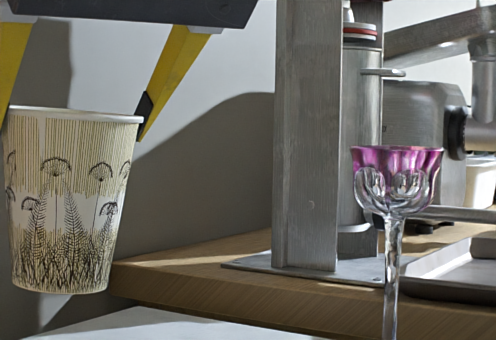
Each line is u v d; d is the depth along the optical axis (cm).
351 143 101.5
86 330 84.7
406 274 93.8
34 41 95.7
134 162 112.7
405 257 110.9
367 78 102.0
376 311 88.5
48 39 97.6
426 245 124.7
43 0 40.2
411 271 95.2
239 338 83.4
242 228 137.2
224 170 131.8
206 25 46.3
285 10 100.4
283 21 100.6
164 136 118.1
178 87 120.4
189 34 49.1
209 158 128.1
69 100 101.3
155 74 52.3
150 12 43.9
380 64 109.7
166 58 51.2
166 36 117.3
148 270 104.2
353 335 90.1
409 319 86.5
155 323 88.5
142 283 104.8
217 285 98.9
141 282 104.9
